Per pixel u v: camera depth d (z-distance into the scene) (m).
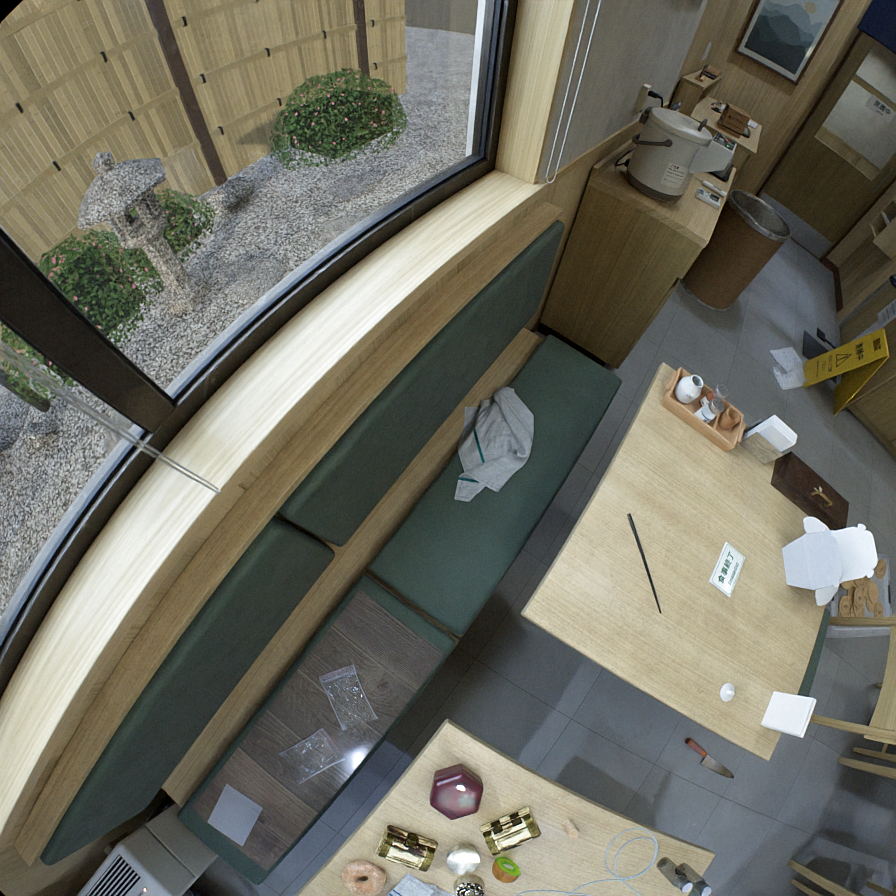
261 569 0.569
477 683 1.247
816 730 1.145
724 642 0.669
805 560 0.660
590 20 0.444
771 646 0.663
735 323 2.007
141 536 0.420
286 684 0.829
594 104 0.717
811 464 1.673
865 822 0.892
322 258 0.559
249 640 0.684
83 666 0.342
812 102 1.570
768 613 0.692
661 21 0.635
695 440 0.843
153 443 0.445
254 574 0.556
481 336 0.869
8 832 0.207
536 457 1.099
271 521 0.570
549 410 1.159
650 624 0.682
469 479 1.060
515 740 1.172
